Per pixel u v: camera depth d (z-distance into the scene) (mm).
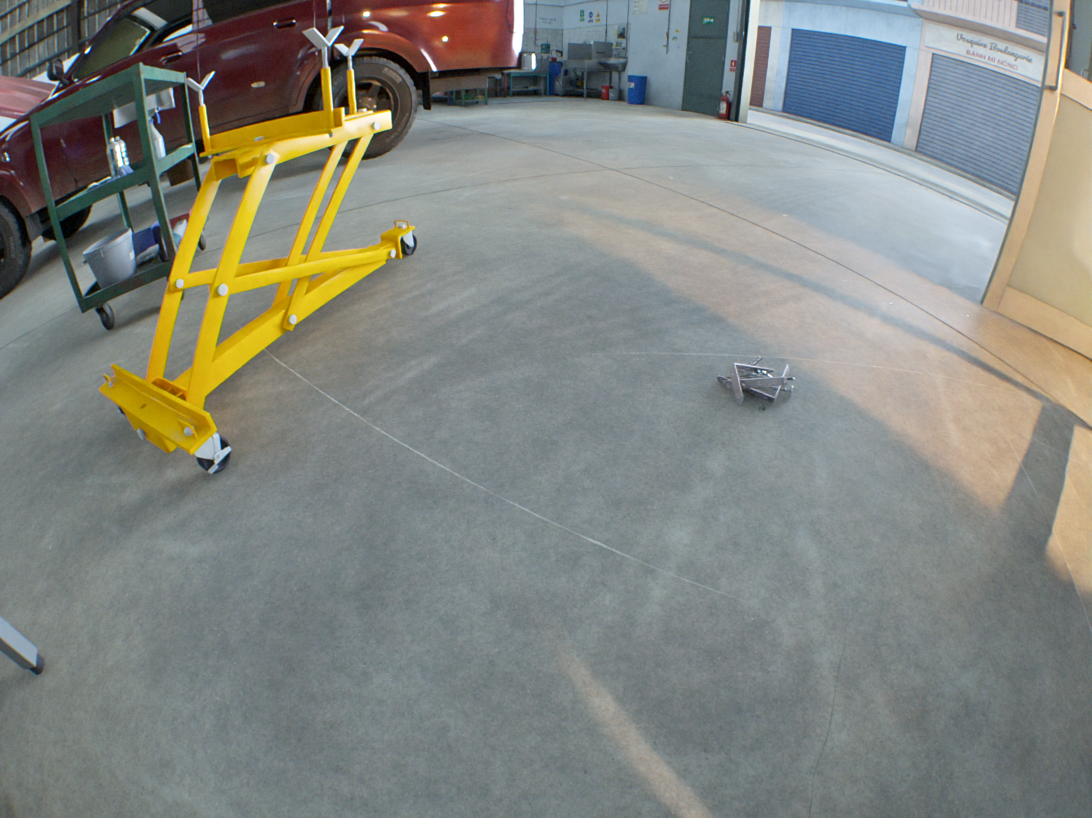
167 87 1137
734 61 5822
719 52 5960
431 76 3091
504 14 2781
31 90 1236
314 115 725
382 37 2475
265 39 2034
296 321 1024
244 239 738
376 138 2903
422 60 2738
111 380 695
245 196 707
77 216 2576
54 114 593
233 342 865
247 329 907
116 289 1019
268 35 2029
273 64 2171
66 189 1682
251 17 1897
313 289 1056
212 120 2153
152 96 1181
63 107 605
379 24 2416
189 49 1754
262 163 717
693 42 6259
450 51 2813
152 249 1281
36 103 1266
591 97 8908
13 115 1094
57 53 3130
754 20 5290
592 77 8657
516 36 2957
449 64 2881
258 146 734
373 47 2507
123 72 690
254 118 2342
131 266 1083
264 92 2259
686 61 6561
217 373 822
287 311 981
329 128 715
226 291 724
